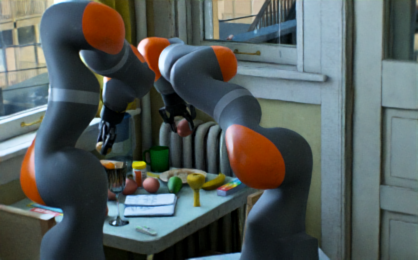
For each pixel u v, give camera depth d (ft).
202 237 12.636
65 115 7.794
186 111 10.719
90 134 12.290
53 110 7.827
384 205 11.649
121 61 8.539
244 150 8.117
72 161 7.736
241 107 8.534
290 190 8.344
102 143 9.617
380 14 11.080
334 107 11.637
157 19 12.912
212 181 11.335
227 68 9.107
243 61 12.665
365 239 11.920
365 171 11.689
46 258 7.959
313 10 11.488
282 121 12.204
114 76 8.702
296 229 8.339
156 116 13.417
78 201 7.722
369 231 11.858
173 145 12.538
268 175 8.072
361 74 11.407
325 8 11.388
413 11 11.959
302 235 8.309
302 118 12.018
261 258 8.345
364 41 11.281
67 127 7.838
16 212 9.205
